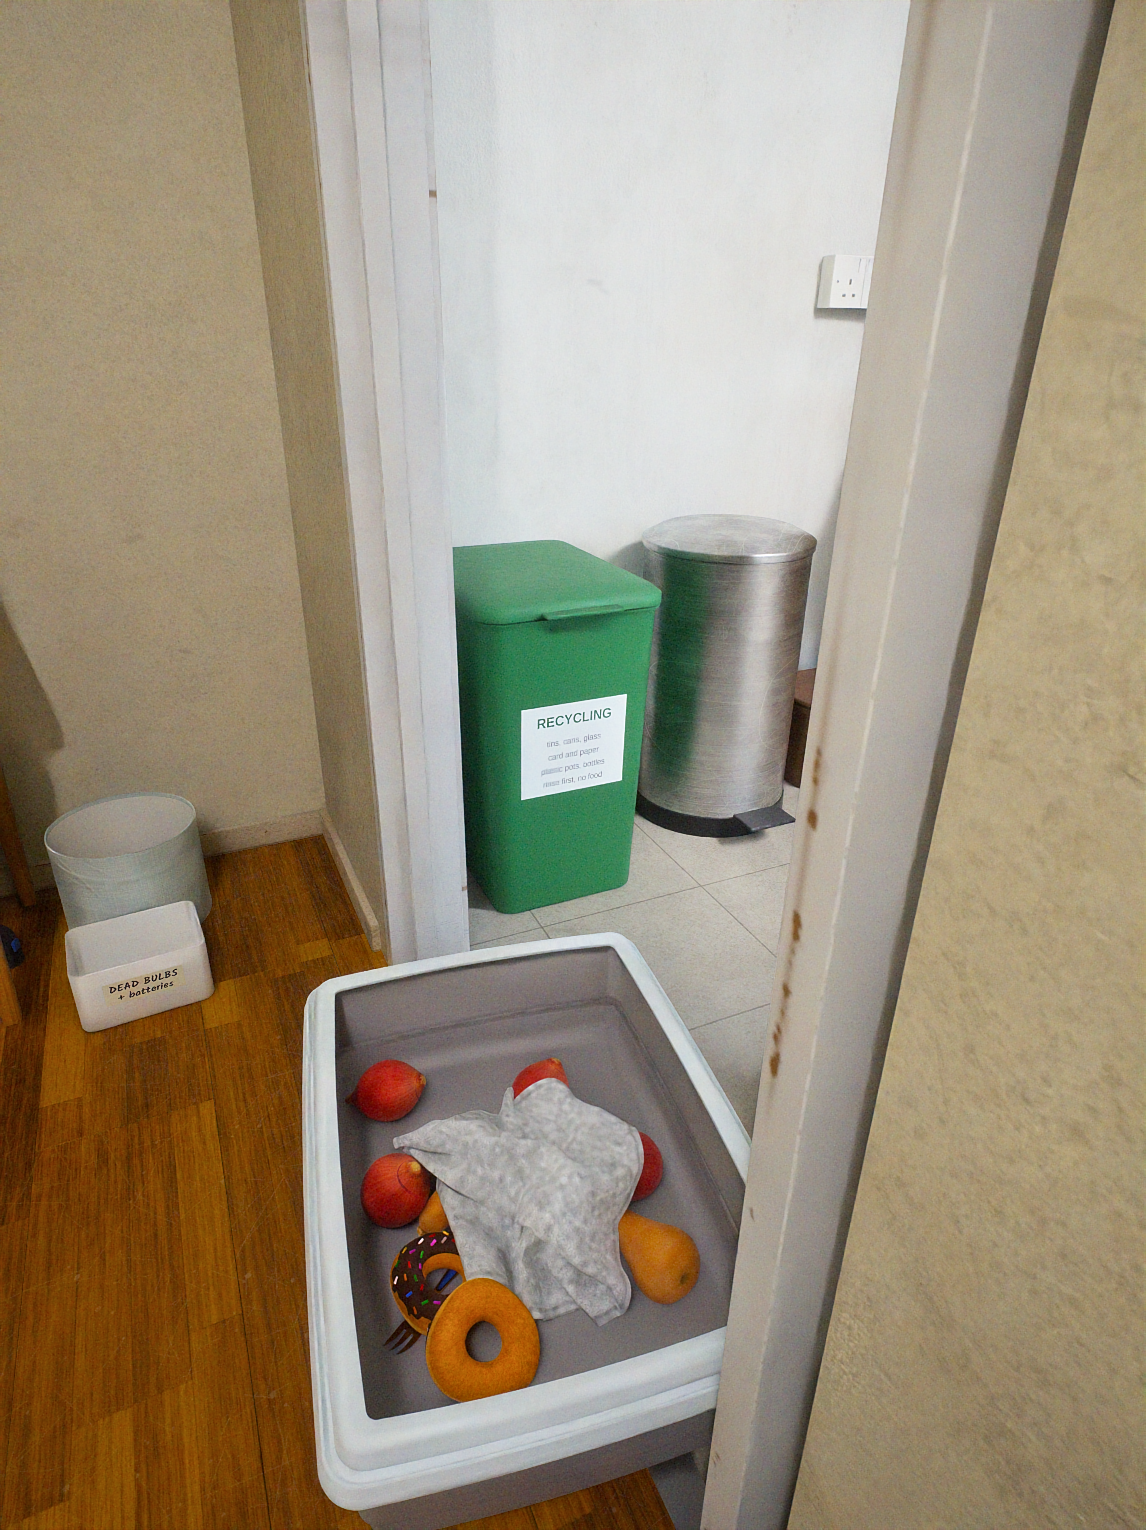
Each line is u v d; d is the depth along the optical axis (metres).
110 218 1.231
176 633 1.476
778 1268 0.428
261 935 1.431
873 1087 0.399
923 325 0.258
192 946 1.250
